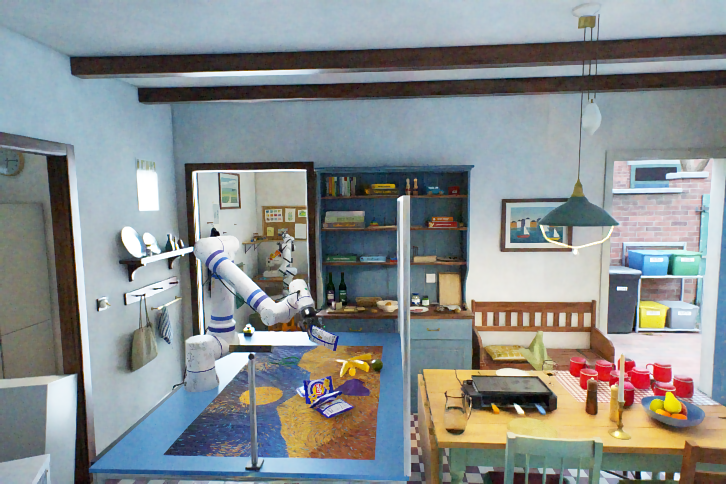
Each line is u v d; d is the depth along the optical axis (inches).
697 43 101.78
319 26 92.28
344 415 87.82
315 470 70.14
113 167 127.09
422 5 83.12
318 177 150.08
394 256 161.38
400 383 102.93
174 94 139.13
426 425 86.98
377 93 135.54
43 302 175.60
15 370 162.77
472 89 133.83
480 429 82.43
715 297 159.28
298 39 99.44
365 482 69.44
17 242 163.72
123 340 131.31
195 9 83.90
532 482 84.01
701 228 248.28
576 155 154.79
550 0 82.10
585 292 159.26
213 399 95.96
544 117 154.15
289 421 85.74
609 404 92.14
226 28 92.95
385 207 159.81
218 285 104.48
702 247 249.26
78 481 116.18
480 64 105.15
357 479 69.40
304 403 93.02
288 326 239.63
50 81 104.16
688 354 206.66
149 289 143.96
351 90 135.90
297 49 105.86
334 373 109.31
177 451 76.12
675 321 239.20
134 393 136.91
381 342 132.97
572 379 104.80
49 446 99.82
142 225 141.61
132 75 111.20
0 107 90.90
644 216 250.50
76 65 110.37
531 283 160.04
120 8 83.45
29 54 98.34
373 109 157.19
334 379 105.62
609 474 117.50
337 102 157.67
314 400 92.99
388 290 162.74
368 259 154.31
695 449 68.24
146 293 142.18
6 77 92.43
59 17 87.48
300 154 160.24
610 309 235.95
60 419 104.62
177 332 164.48
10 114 93.21
